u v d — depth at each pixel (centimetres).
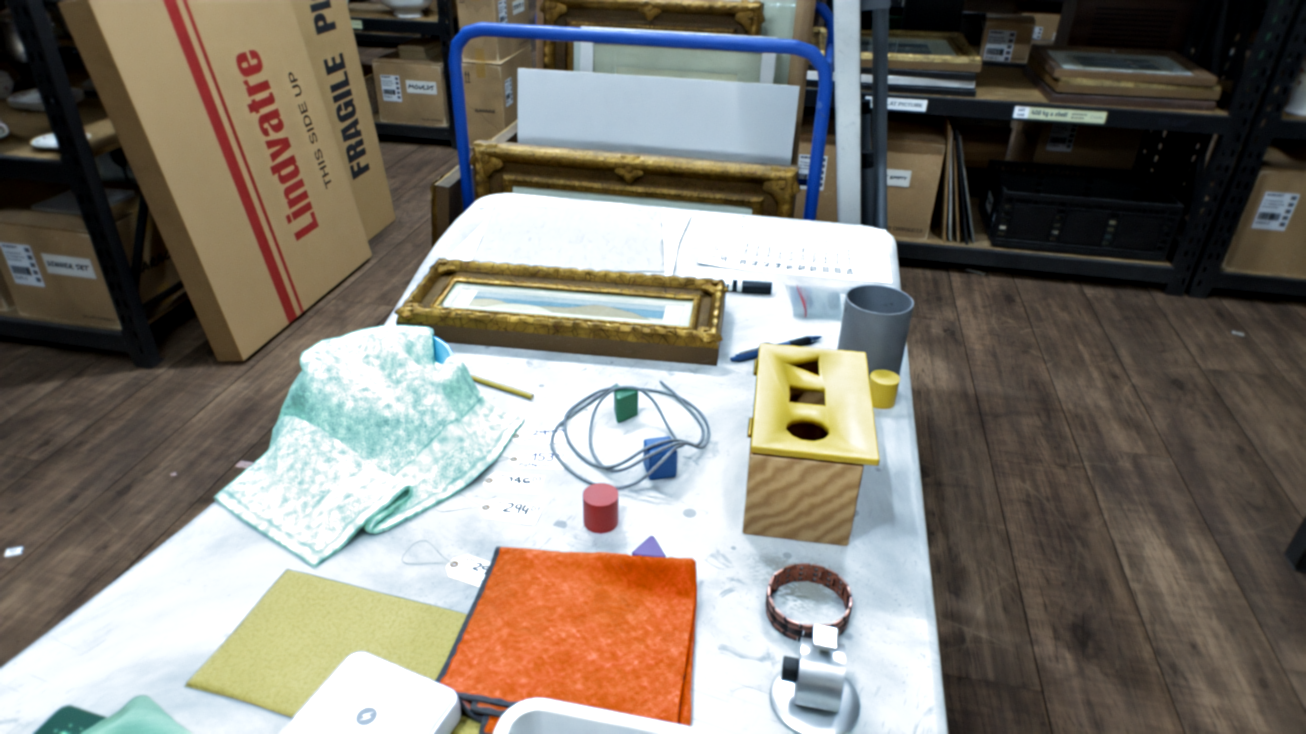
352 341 95.8
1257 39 253.9
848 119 149.1
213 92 234.8
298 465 84.7
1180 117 266.7
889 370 102.0
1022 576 178.2
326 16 291.2
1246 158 268.6
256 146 251.3
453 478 84.8
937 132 301.4
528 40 442.3
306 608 71.2
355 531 78.0
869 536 80.2
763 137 184.7
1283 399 239.1
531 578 73.5
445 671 65.3
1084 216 292.1
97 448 210.6
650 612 70.4
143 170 218.3
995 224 300.6
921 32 313.8
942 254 305.2
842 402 80.9
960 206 306.1
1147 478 207.4
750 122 184.2
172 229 226.0
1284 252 284.7
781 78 192.6
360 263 302.5
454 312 108.3
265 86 255.5
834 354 88.7
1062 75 272.1
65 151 210.6
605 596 71.9
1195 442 220.7
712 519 81.8
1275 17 286.2
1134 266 293.2
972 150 378.7
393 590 73.3
